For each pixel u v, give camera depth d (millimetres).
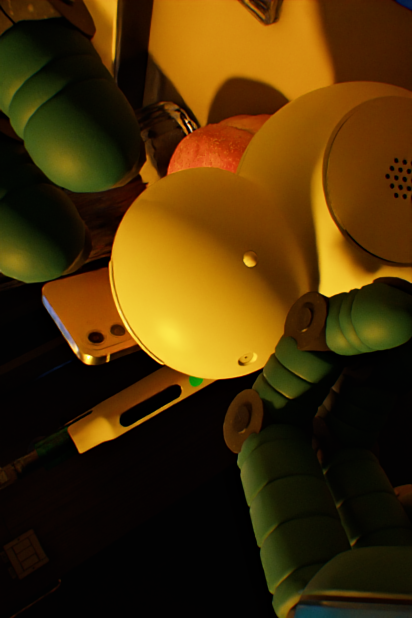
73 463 1573
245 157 178
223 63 288
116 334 317
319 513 114
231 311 149
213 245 147
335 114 162
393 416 1785
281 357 133
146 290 151
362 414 135
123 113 66
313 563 106
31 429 1582
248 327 152
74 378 1652
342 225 157
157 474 1605
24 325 1364
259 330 154
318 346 127
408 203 164
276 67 254
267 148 168
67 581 4393
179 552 4505
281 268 154
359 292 120
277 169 163
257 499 122
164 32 324
